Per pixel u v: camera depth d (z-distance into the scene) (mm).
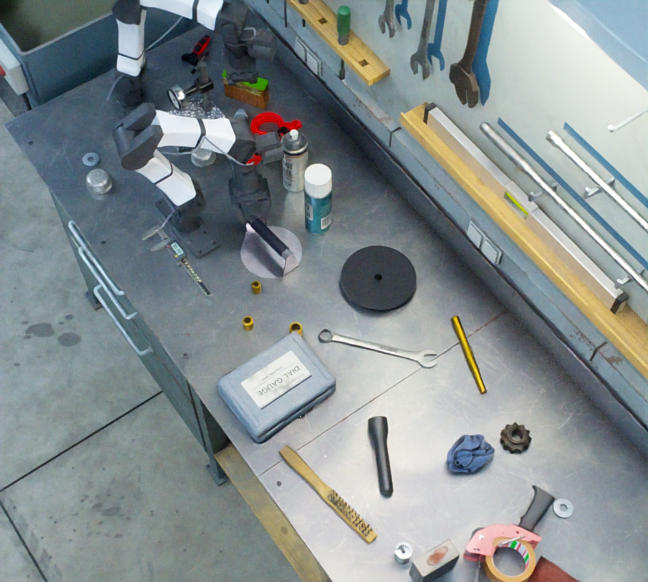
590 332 2205
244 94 2705
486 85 2030
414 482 2217
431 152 2211
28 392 3290
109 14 2835
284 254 2414
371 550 2142
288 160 2483
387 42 2279
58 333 3397
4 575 3001
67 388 3299
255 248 2506
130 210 2560
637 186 1793
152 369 3079
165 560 3027
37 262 3532
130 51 2524
